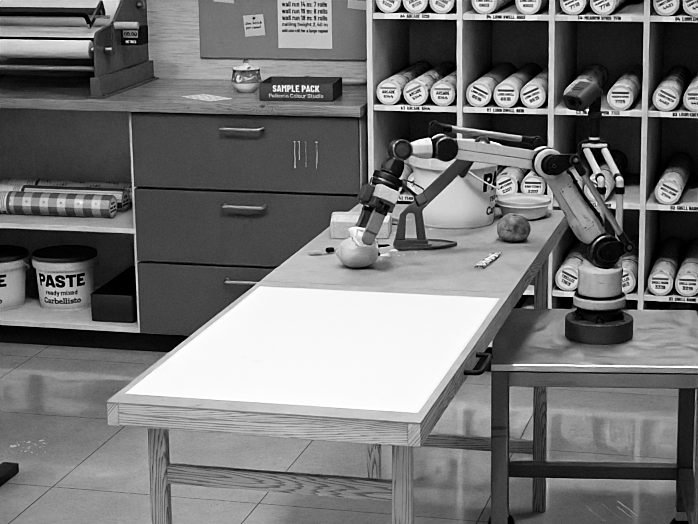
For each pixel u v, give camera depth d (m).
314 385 3.232
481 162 4.085
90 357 6.307
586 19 5.696
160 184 6.149
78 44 6.225
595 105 4.546
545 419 4.743
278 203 6.057
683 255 6.204
